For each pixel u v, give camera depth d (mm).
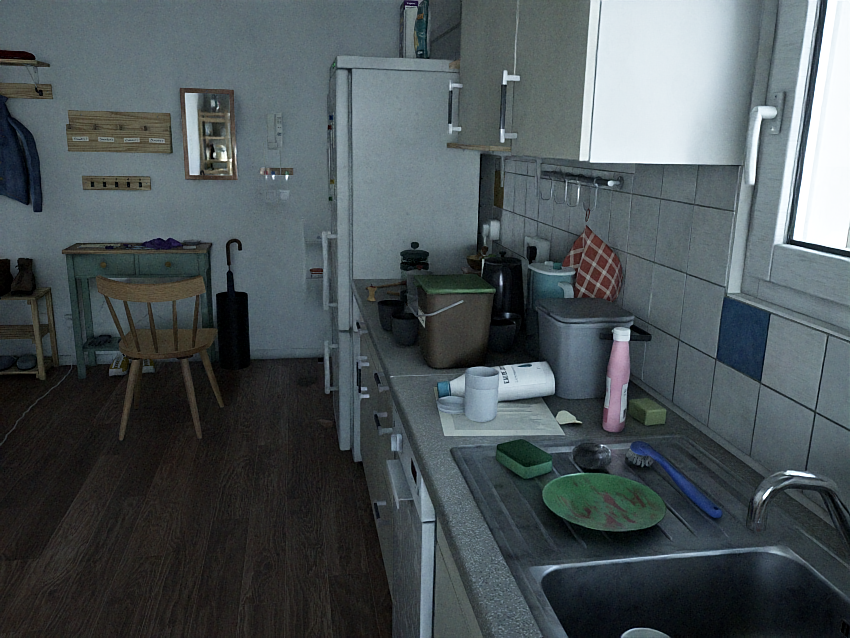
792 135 1281
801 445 1248
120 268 4405
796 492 1267
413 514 1591
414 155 3074
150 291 3411
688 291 1597
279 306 4943
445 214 3161
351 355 3256
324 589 2481
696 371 1572
